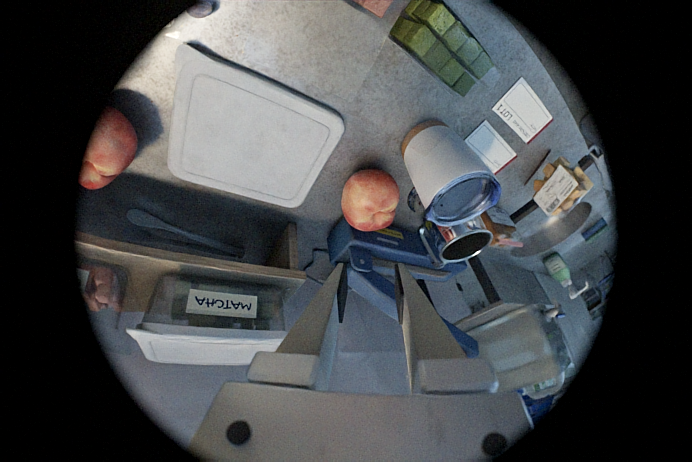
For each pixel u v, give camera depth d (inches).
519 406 1.98
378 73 9.83
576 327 120.07
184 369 16.54
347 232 15.45
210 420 2.06
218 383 17.51
